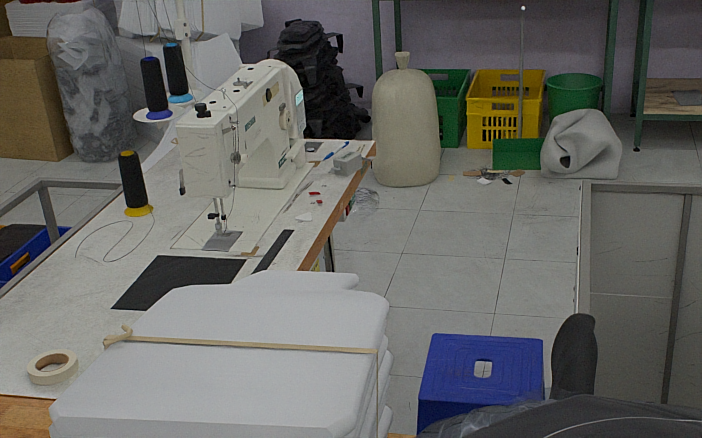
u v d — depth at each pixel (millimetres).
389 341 2919
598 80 4333
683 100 4257
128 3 4512
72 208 4026
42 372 1482
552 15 4598
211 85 4467
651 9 3946
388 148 3955
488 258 3389
